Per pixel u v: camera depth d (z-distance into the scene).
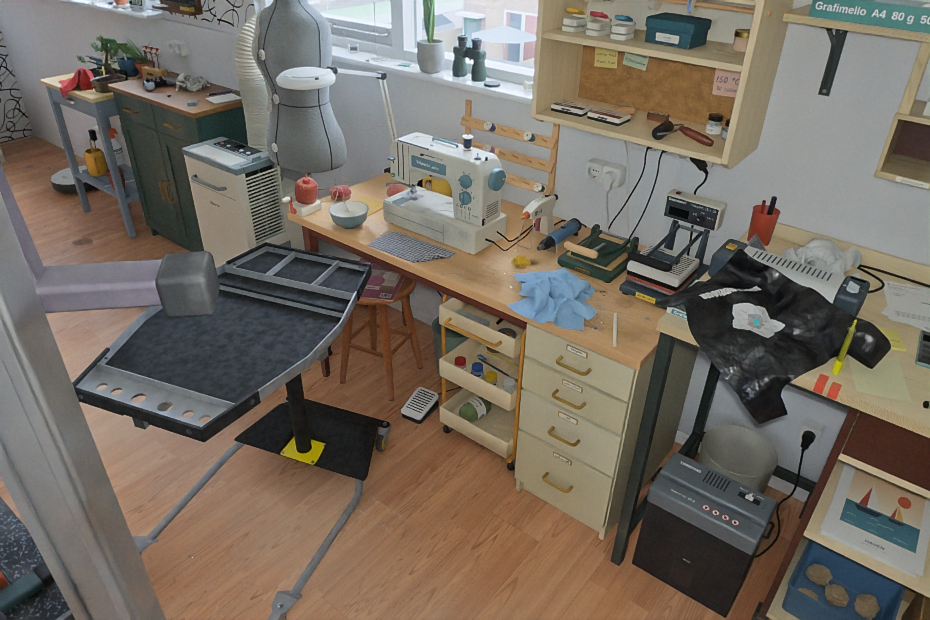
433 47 2.367
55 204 4.153
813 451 2.162
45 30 4.347
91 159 3.838
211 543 2.070
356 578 1.980
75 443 0.597
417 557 2.048
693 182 2.036
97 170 3.831
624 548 1.996
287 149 2.506
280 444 2.293
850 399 1.338
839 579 1.814
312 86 2.110
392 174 2.229
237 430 2.496
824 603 1.764
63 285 0.561
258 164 2.776
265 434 2.323
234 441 2.448
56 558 0.639
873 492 1.648
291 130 2.474
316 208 2.374
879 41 1.587
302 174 3.245
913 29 1.359
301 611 1.885
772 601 1.773
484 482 2.310
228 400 1.546
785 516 2.205
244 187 2.760
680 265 1.897
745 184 1.939
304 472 2.329
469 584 1.972
